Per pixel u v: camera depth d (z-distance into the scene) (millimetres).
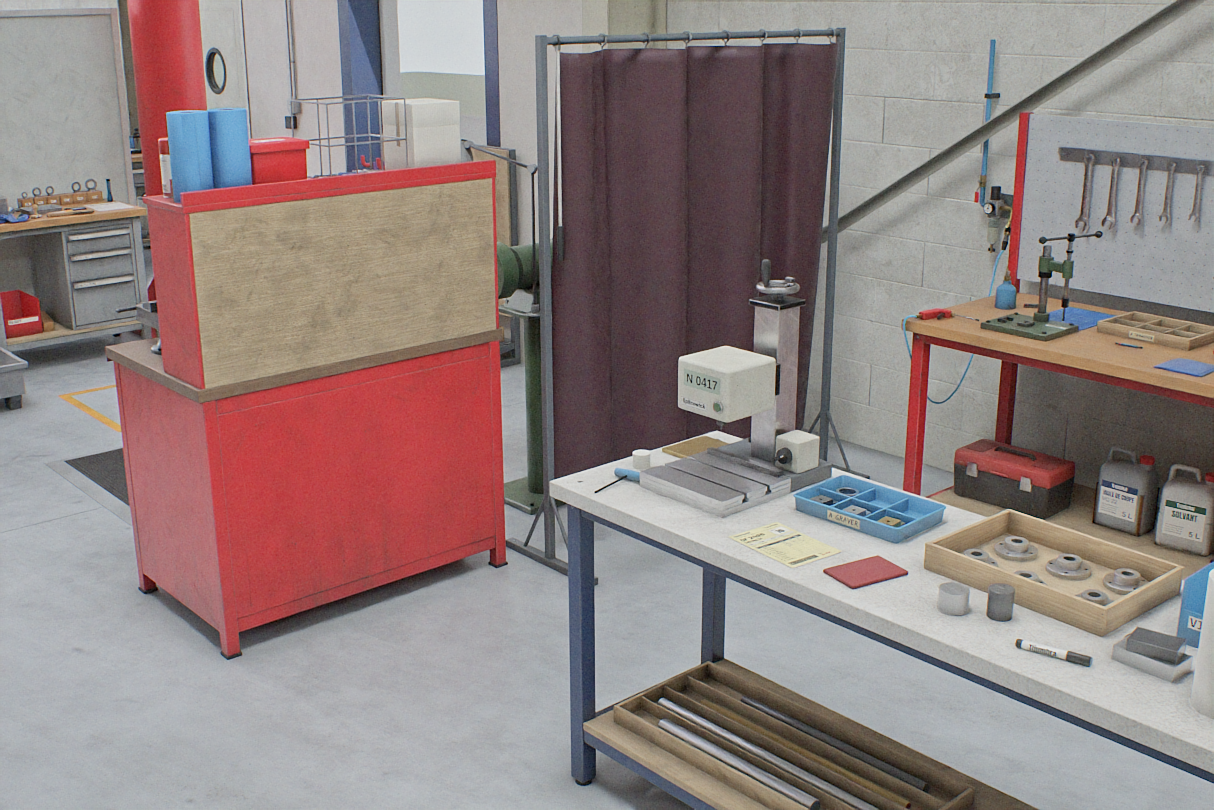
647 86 4728
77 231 7513
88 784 3540
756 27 6189
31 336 7499
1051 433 5432
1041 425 5460
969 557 2702
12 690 4026
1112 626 2501
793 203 5373
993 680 2407
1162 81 4792
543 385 4717
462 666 4180
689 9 6485
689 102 5010
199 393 3960
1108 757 3643
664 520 3064
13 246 7907
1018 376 5498
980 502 4960
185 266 3875
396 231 4302
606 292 4782
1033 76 5176
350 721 3861
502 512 4861
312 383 4218
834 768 3208
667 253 4893
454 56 7959
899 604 2632
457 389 4605
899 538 2922
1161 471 5095
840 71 5396
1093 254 4908
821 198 5424
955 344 4671
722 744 3308
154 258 4038
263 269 4015
